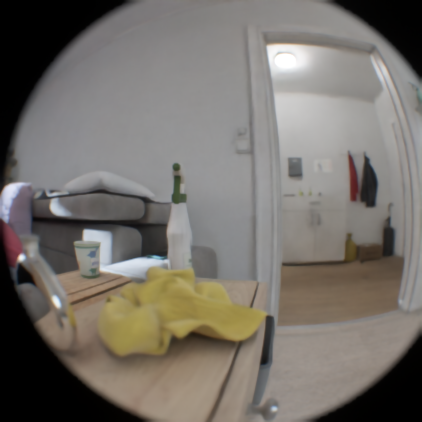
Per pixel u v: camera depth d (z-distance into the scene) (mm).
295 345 890
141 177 1268
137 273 501
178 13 1336
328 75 2435
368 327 879
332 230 2635
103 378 98
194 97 1217
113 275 428
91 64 1562
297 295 1649
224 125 1165
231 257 1125
